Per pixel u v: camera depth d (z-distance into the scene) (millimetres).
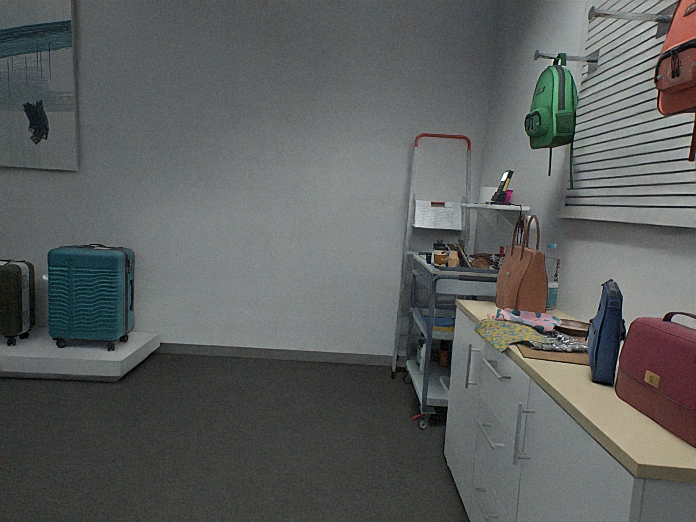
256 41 3269
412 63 3281
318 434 2460
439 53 3272
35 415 2513
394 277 3469
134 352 3086
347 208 3408
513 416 1377
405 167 3369
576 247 1939
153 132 3350
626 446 872
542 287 1720
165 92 3315
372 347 3536
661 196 1419
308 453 2275
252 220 3423
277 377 3189
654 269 1458
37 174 3392
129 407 2647
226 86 3307
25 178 3396
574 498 1019
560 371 1249
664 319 1022
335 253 3449
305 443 2364
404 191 3390
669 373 940
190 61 3289
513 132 2769
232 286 3484
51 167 3342
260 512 1843
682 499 830
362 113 3324
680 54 1054
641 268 1520
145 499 1887
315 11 3243
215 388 2956
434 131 3337
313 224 3424
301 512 1856
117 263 2993
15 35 3236
